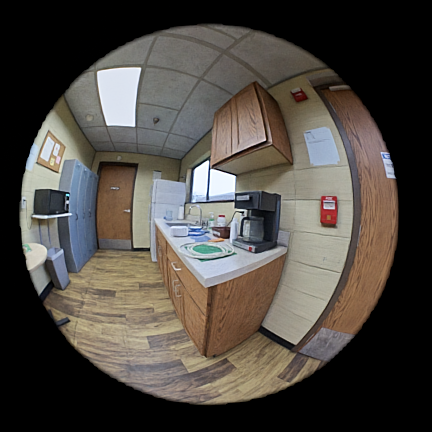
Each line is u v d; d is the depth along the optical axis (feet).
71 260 2.642
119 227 7.583
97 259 4.964
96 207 6.325
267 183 2.692
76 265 2.852
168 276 3.371
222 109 2.630
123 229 7.773
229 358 1.312
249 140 1.861
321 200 1.472
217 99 3.075
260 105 1.537
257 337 1.941
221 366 1.055
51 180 1.460
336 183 1.218
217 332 1.258
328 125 1.025
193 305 1.546
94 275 3.433
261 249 1.868
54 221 1.947
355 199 0.859
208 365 1.096
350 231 0.961
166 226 4.099
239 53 0.838
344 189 1.075
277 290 2.159
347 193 1.024
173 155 8.649
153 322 2.361
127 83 1.487
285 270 2.104
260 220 2.021
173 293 2.884
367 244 0.572
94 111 1.963
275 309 2.038
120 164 7.008
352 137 0.615
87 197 4.665
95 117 2.366
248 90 1.663
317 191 1.604
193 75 1.866
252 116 1.747
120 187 7.440
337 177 1.181
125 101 2.364
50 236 1.542
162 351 1.351
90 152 4.688
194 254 1.657
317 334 0.757
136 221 8.041
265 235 2.218
